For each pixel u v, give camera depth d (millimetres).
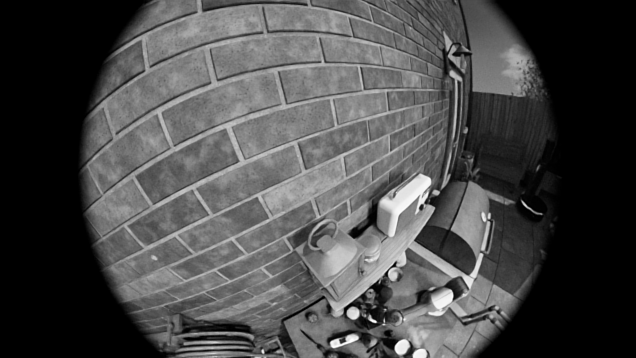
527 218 680
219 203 225
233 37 150
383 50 313
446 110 800
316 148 303
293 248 365
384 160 459
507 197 1210
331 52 245
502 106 1278
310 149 296
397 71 368
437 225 570
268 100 221
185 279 205
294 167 289
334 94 286
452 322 252
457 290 182
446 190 804
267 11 151
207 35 124
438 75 582
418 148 617
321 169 327
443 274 476
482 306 446
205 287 241
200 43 124
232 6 121
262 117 227
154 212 151
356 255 240
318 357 299
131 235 120
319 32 218
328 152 323
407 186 431
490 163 1664
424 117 575
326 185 351
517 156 1220
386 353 259
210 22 115
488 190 1559
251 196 262
